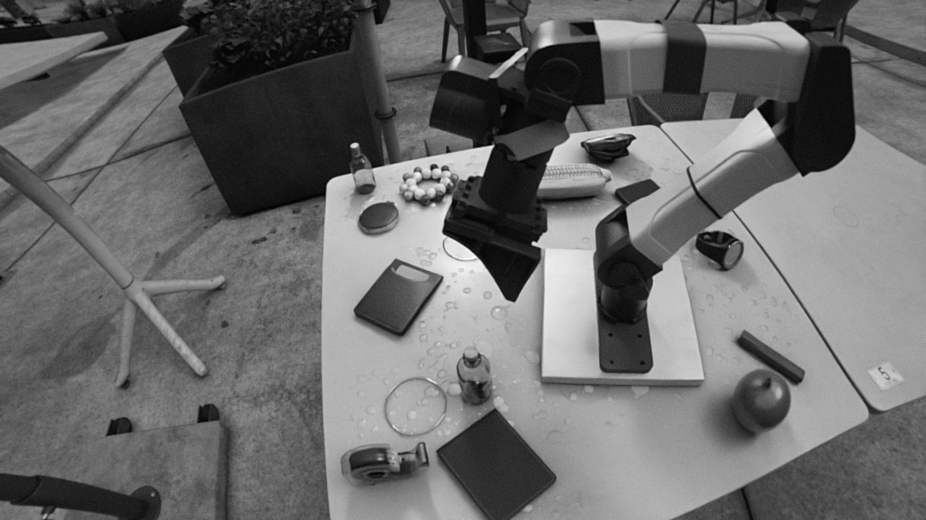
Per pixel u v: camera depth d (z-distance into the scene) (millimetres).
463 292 650
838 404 473
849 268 626
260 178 1837
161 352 1482
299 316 1566
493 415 513
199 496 1044
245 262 1772
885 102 2600
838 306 577
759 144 338
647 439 486
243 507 1104
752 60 279
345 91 1645
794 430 462
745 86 299
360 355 590
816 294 597
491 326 609
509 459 477
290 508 1109
